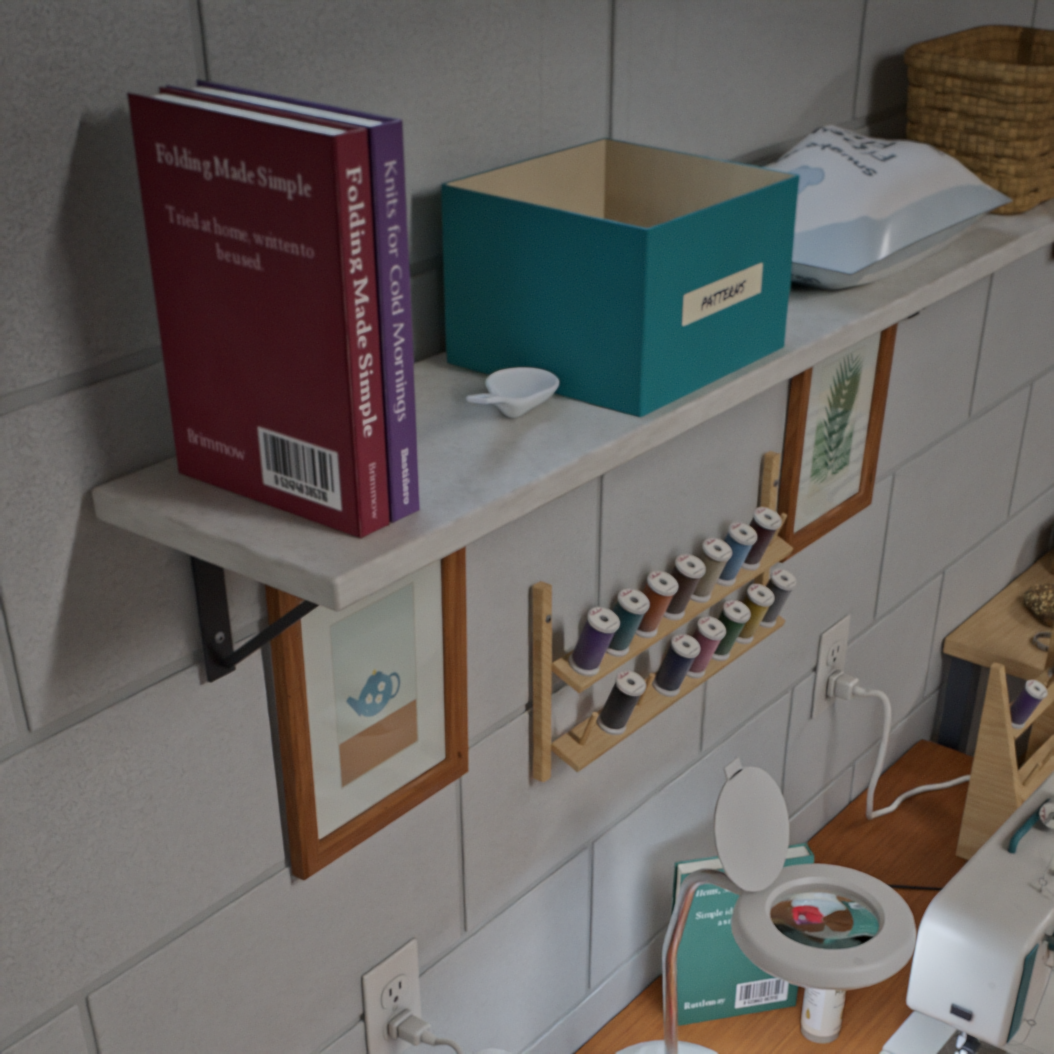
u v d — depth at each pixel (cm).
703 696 174.3
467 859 146.7
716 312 110.9
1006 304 202.9
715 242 107.6
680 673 155.6
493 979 158.5
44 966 108.3
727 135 138.8
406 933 142.9
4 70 83.1
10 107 84.1
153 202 88.5
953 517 214.4
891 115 161.9
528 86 116.0
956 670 229.5
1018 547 240.3
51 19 84.2
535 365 111.0
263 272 86.2
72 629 99.9
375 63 103.4
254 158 82.8
